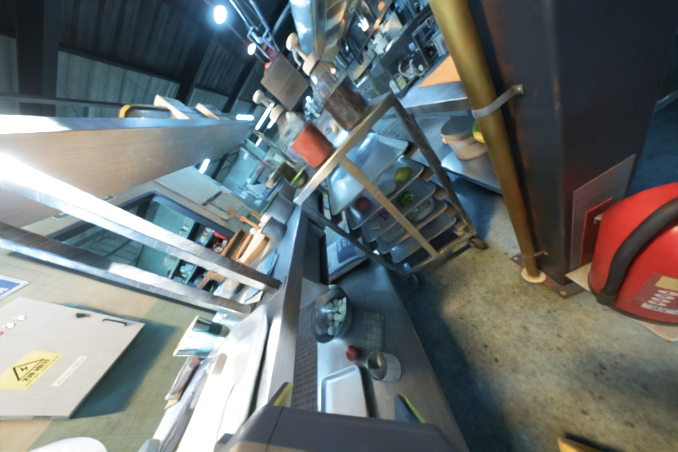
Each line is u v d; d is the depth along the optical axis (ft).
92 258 0.821
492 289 2.198
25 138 0.606
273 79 7.024
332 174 3.539
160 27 6.714
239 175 19.020
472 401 1.763
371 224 2.789
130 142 1.038
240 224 8.605
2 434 2.152
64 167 0.790
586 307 1.548
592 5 0.460
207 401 0.861
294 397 3.579
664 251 0.677
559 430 1.307
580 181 0.868
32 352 2.481
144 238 0.736
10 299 2.838
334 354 2.733
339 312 3.103
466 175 2.995
